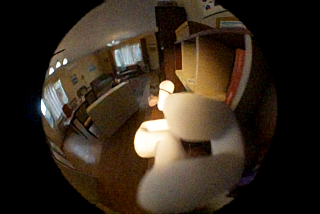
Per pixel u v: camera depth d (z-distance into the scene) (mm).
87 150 1061
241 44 55
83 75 2440
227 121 88
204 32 120
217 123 87
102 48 2964
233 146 69
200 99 95
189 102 94
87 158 895
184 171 52
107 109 1272
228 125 89
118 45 3469
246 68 52
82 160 797
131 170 897
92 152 1056
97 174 681
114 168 885
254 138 93
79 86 2440
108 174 759
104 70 4570
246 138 117
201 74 274
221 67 236
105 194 365
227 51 173
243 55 51
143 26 1870
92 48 1945
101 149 1159
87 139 1311
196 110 88
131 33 2433
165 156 135
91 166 776
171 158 122
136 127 1596
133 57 4291
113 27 1134
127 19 963
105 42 2217
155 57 4381
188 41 324
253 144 81
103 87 3857
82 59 2152
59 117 1012
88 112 931
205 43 179
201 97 99
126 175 814
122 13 563
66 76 1315
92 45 1613
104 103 1199
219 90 322
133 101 1805
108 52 3559
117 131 1537
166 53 706
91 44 1450
